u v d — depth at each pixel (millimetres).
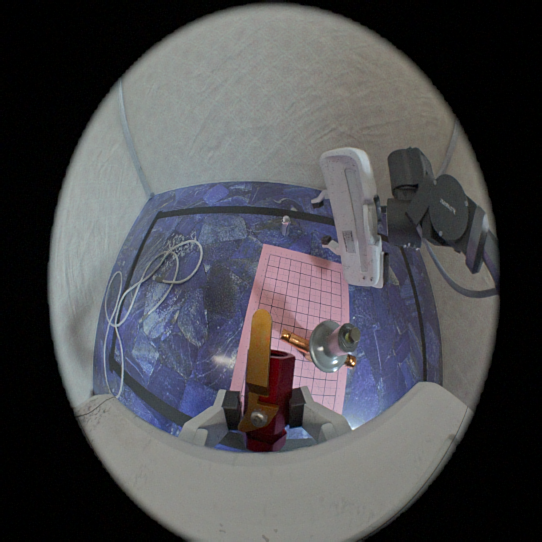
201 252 322
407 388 201
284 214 391
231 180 459
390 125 195
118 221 294
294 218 387
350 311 285
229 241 344
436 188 53
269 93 224
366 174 127
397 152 97
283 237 356
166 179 416
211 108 244
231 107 252
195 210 394
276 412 61
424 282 335
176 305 270
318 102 228
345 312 281
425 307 293
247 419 57
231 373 228
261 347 59
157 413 168
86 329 137
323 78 165
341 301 291
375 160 314
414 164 79
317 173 414
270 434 57
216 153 371
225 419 62
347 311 282
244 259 324
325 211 412
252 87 207
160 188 443
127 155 229
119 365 183
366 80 119
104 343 189
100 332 196
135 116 138
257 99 239
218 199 415
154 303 266
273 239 351
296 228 371
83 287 136
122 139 159
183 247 334
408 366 225
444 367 186
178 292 283
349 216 185
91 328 166
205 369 226
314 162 384
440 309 269
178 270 305
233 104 245
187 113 235
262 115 279
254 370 57
